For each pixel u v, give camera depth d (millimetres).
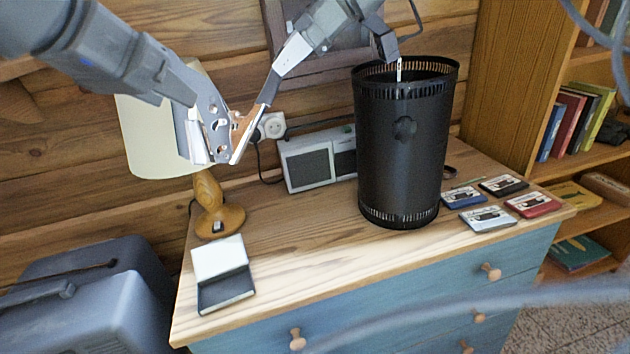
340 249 636
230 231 713
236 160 427
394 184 596
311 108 842
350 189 821
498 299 90
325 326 636
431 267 631
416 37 818
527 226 630
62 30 229
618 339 1150
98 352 515
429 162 569
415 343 806
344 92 844
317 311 598
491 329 905
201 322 529
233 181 898
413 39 819
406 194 605
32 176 736
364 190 668
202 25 664
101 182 783
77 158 737
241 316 529
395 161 565
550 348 1152
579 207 1162
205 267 605
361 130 586
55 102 663
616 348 110
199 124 408
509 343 1186
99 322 509
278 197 831
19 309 555
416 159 557
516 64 751
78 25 232
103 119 708
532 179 854
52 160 723
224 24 674
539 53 686
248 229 730
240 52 719
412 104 496
